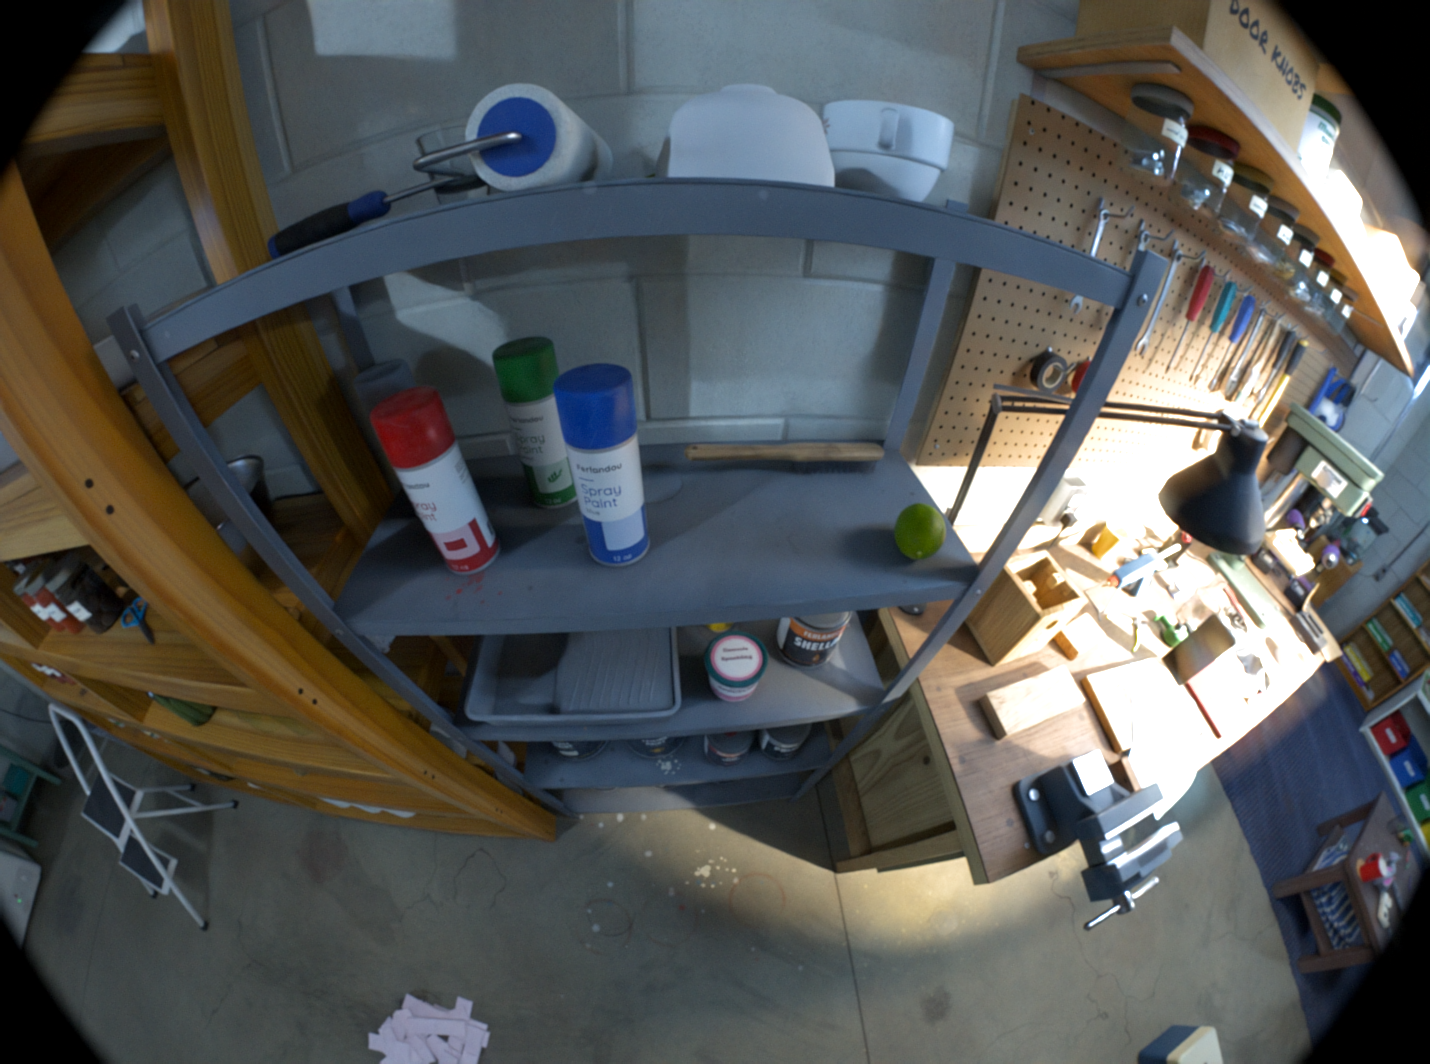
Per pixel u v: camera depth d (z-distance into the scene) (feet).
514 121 0.468
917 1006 2.499
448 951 2.795
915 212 0.549
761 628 2.503
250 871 2.783
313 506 1.740
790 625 2.146
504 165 0.518
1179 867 2.770
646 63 0.872
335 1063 1.639
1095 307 1.418
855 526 1.555
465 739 2.002
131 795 1.908
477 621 1.243
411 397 0.996
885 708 2.150
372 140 0.873
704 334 1.605
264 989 1.910
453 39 0.700
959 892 3.255
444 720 1.801
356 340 1.287
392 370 1.173
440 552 1.303
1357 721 2.926
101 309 0.791
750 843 3.807
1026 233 0.557
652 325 1.557
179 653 1.065
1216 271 1.152
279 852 3.060
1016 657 2.058
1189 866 2.728
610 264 1.366
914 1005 2.511
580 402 0.971
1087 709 1.814
